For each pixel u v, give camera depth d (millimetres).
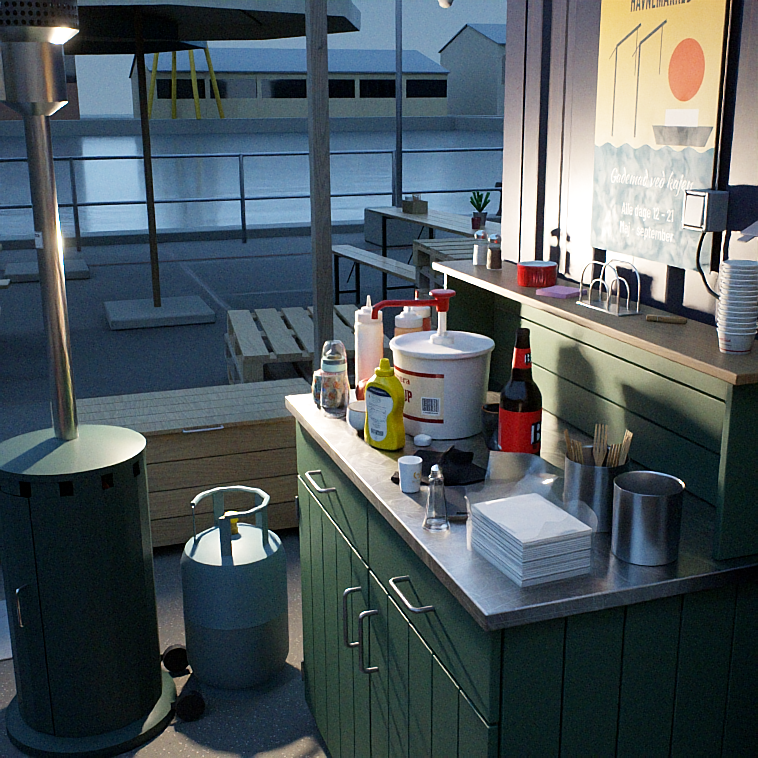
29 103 2277
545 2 2300
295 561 3697
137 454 2528
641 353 1974
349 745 2317
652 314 1839
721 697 1650
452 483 1911
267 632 2789
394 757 1986
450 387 2136
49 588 2470
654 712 1609
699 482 1835
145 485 2601
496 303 2582
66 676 2534
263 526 2768
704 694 1636
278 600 2805
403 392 2089
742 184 1714
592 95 2137
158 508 3669
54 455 2463
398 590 1746
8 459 2468
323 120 3969
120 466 2470
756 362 1535
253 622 2754
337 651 2340
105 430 2661
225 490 2886
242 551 2742
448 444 2147
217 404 3883
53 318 2452
